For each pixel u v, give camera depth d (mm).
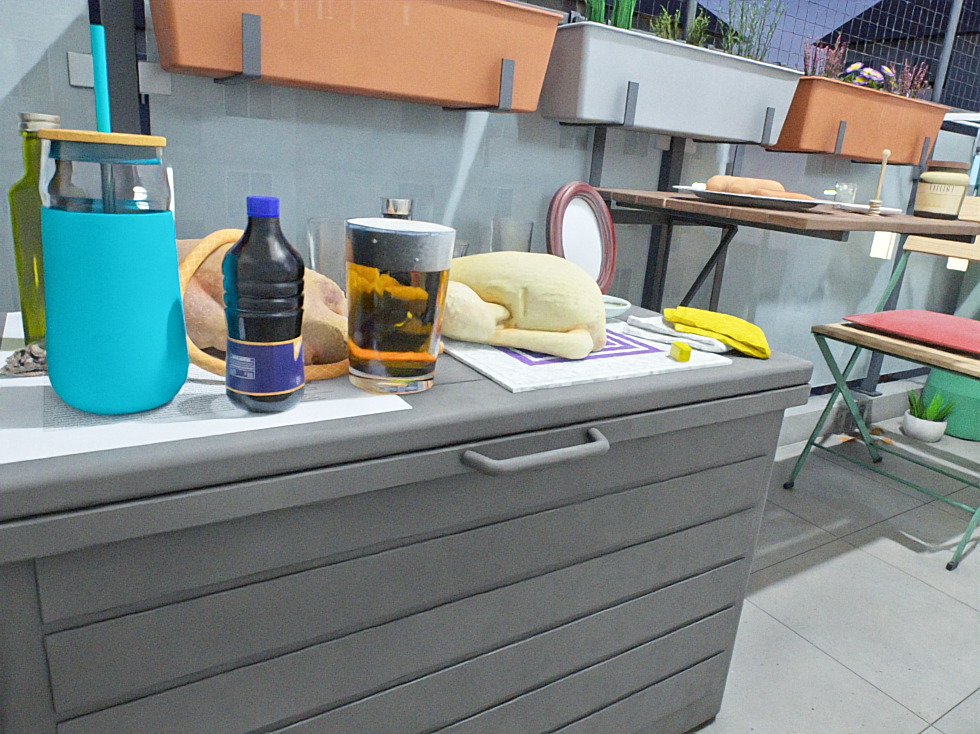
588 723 821
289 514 528
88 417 502
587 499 711
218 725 546
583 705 805
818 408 2143
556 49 1192
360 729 628
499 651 700
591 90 1168
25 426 478
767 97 1399
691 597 864
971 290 2370
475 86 1055
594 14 1183
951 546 1565
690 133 1332
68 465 431
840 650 1180
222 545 505
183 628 507
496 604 678
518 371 688
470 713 707
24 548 421
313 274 700
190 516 473
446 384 645
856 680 1111
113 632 479
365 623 601
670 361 773
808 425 2126
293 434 506
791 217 927
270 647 552
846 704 1057
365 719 628
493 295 761
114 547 464
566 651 759
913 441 2215
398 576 602
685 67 1256
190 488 470
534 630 725
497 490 637
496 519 650
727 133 1380
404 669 637
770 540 1527
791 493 1768
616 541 752
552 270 756
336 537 557
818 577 1397
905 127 1697
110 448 457
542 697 759
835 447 2107
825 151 1571
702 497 816
